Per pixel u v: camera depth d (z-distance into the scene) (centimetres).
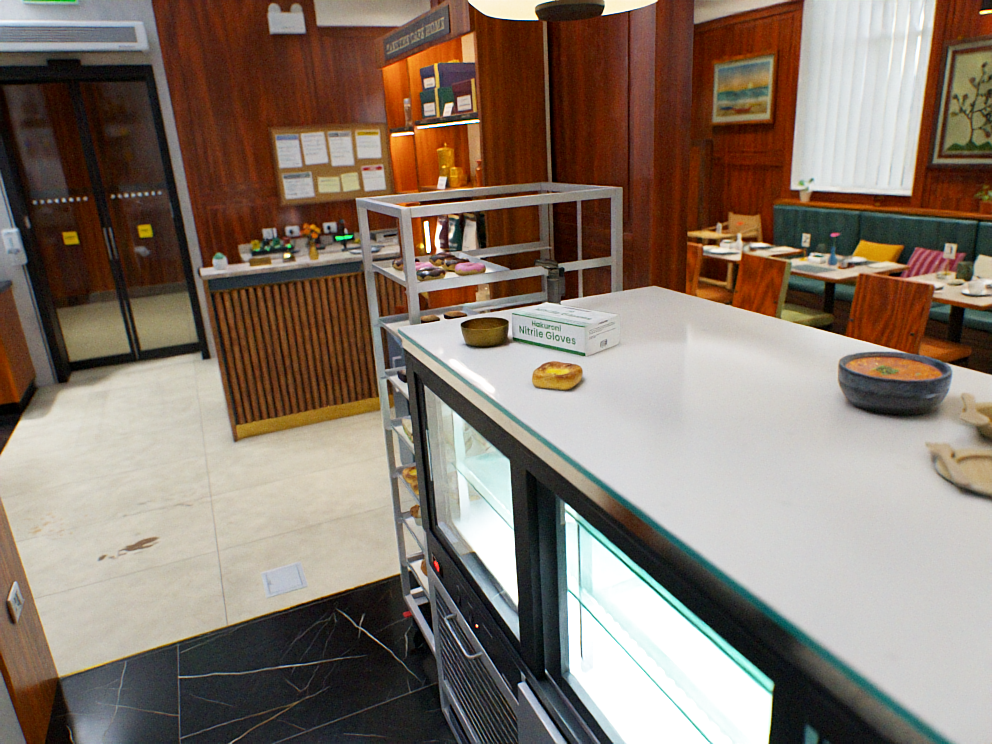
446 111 264.3
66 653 262.3
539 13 140.5
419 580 242.9
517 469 122.9
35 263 553.3
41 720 223.0
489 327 161.8
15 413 519.2
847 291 540.9
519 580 132.2
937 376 106.9
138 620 278.7
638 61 194.4
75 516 363.3
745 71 661.4
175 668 251.4
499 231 244.6
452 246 289.1
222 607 283.6
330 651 255.3
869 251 546.0
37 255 565.8
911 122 529.2
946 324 470.9
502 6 139.8
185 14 552.1
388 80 321.6
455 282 187.3
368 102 627.8
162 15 545.2
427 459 177.1
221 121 582.9
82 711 234.2
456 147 304.1
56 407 526.8
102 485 396.1
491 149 235.2
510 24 226.5
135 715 231.2
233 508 362.0
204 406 510.8
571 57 226.5
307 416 463.0
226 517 353.5
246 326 429.8
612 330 147.9
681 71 191.6
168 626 274.1
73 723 229.4
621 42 201.3
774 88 632.8
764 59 638.5
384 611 275.4
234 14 566.1
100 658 258.6
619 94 206.7
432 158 301.0
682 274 210.7
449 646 192.7
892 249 533.4
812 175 620.0
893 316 388.6
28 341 566.7
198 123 576.3
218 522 349.1
